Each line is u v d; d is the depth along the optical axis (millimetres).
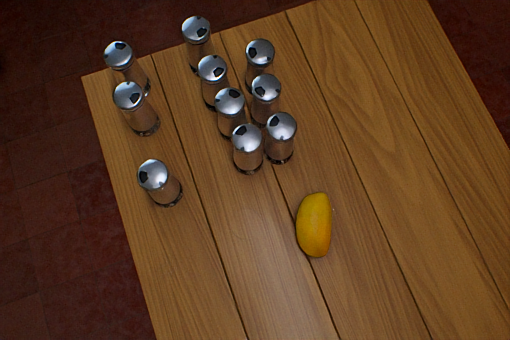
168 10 1782
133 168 807
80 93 1680
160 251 766
